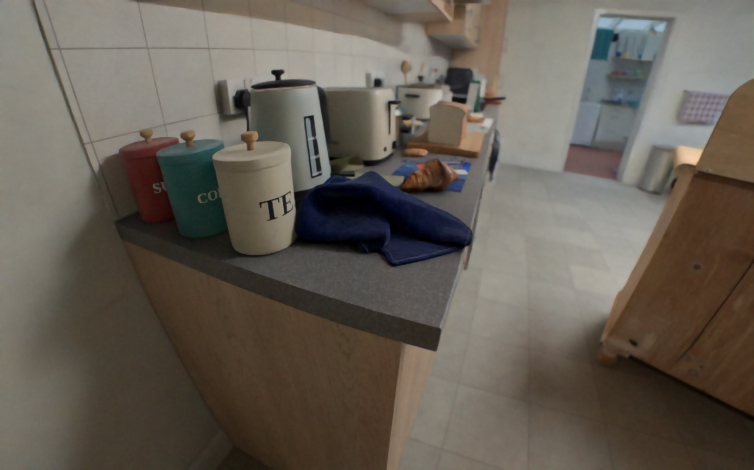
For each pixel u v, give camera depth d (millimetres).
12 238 373
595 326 1432
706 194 781
